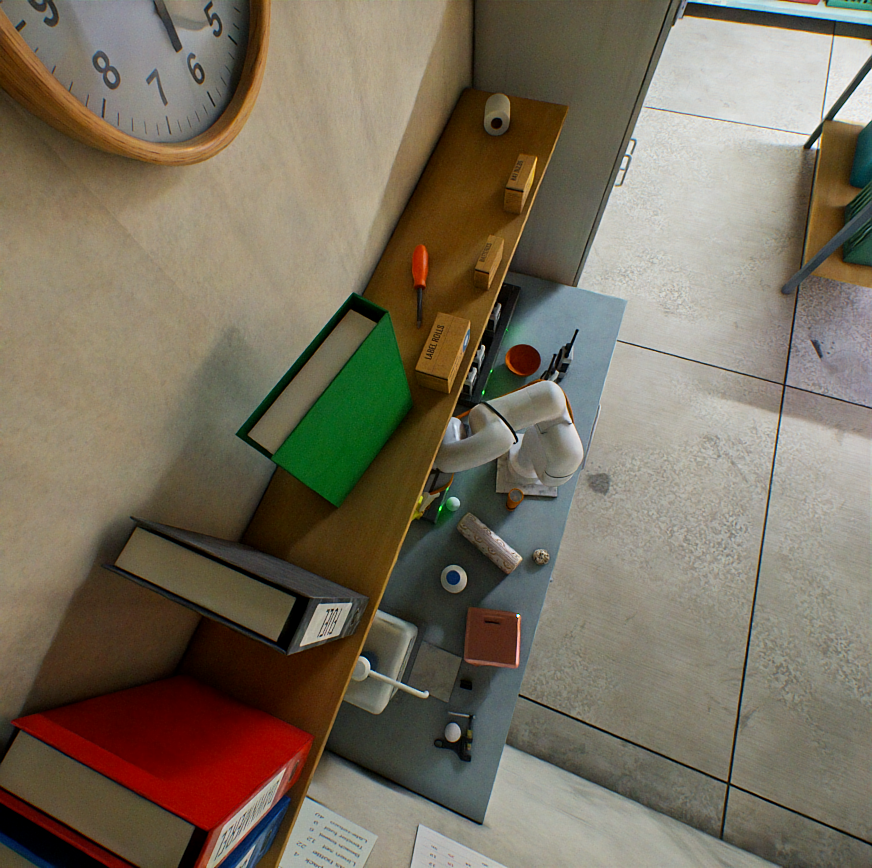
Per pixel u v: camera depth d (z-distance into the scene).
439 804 1.172
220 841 0.434
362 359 0.590
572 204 1.430
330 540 0.790
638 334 2.588
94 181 0.385
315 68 0.604
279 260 0.660
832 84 3.137
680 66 3.304
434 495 1.061
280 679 0.720
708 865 1.478
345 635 0.670
